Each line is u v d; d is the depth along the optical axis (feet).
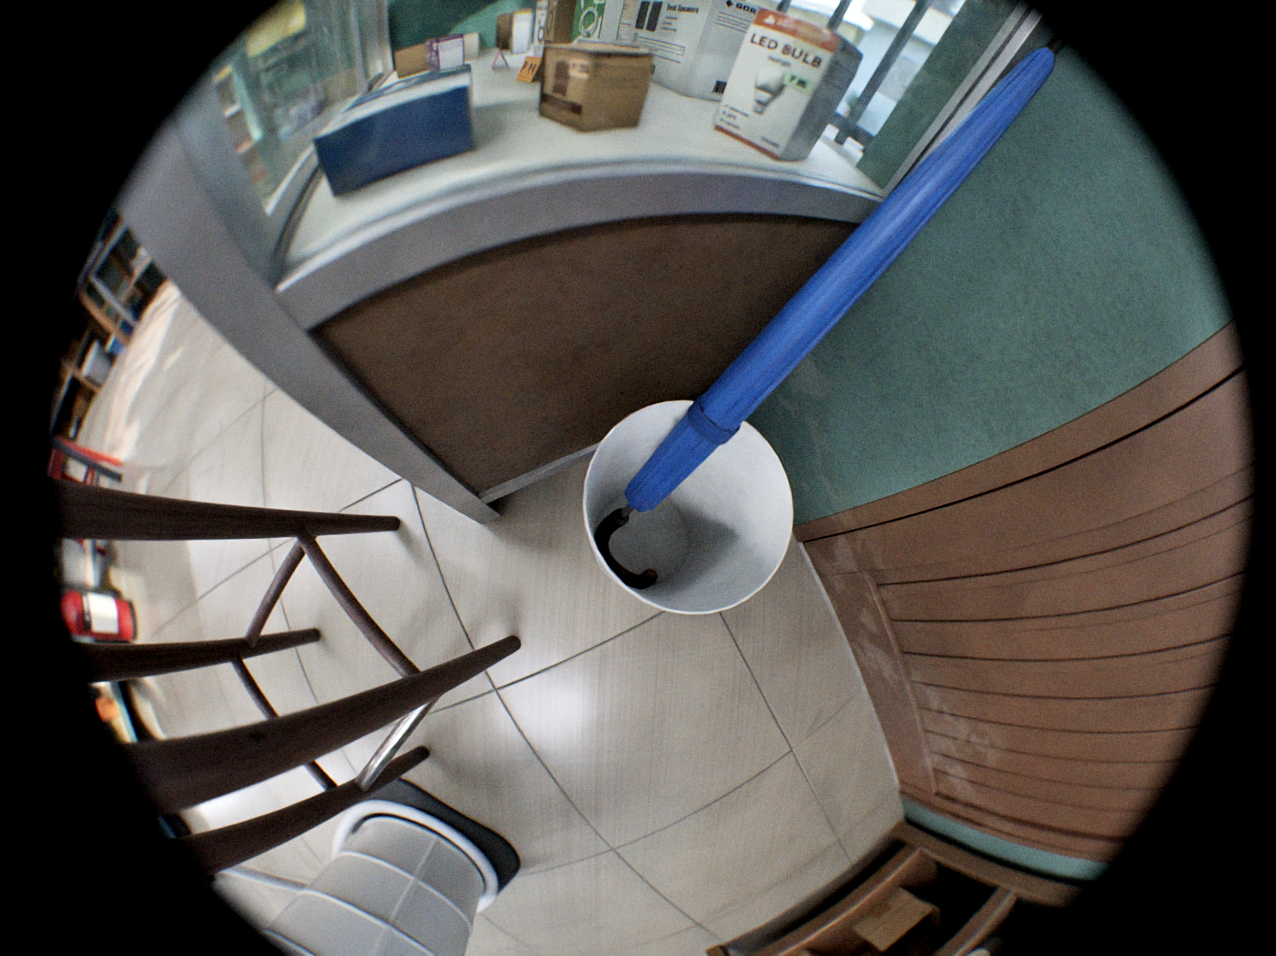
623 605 1.779
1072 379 0.441
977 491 0.882
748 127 0.493
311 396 0.428
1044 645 0.654
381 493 1.663
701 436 0.994
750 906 1.136
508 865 1.049
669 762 1.536
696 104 0.632
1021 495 0.714
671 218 0.554
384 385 0.570
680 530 1.940
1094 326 0.314
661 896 1.142
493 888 0.864
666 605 0.947
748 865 1.308
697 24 0.394
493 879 0.902
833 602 1.940
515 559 1.737
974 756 0.965
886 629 1.543
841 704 1.803
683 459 1.085
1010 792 0.625
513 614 1.648
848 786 1.602
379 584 1.516
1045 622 0.654
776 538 1.069
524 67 0.542
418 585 1.574
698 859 1.303
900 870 0.977
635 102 0.404
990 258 0.537
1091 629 0.442
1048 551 0.652
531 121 0.435
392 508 1.656
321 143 0.181
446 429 0.850
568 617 1.703
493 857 1.038
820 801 1.545
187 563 0.979
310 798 0.391
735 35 0.423
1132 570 0.296
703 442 1.013
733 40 0.443
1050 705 0.559
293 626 1.261
